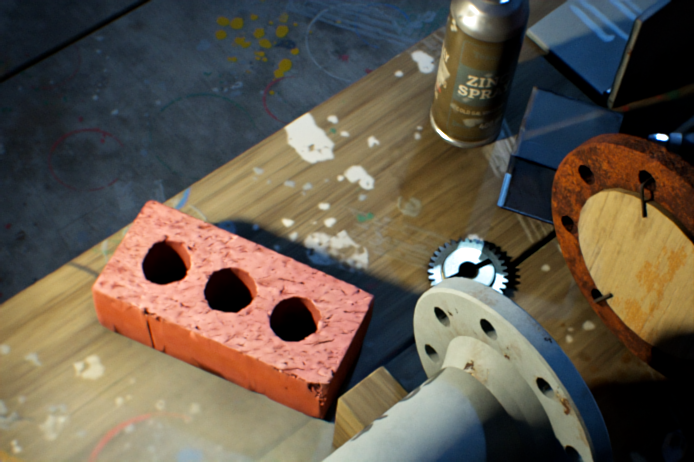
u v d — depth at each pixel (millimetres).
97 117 2208
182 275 1213
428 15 2392
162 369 1179
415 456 1004
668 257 1103
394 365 1208
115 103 2225
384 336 1220
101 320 1180
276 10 2355
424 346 1130
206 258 1169
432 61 1371
